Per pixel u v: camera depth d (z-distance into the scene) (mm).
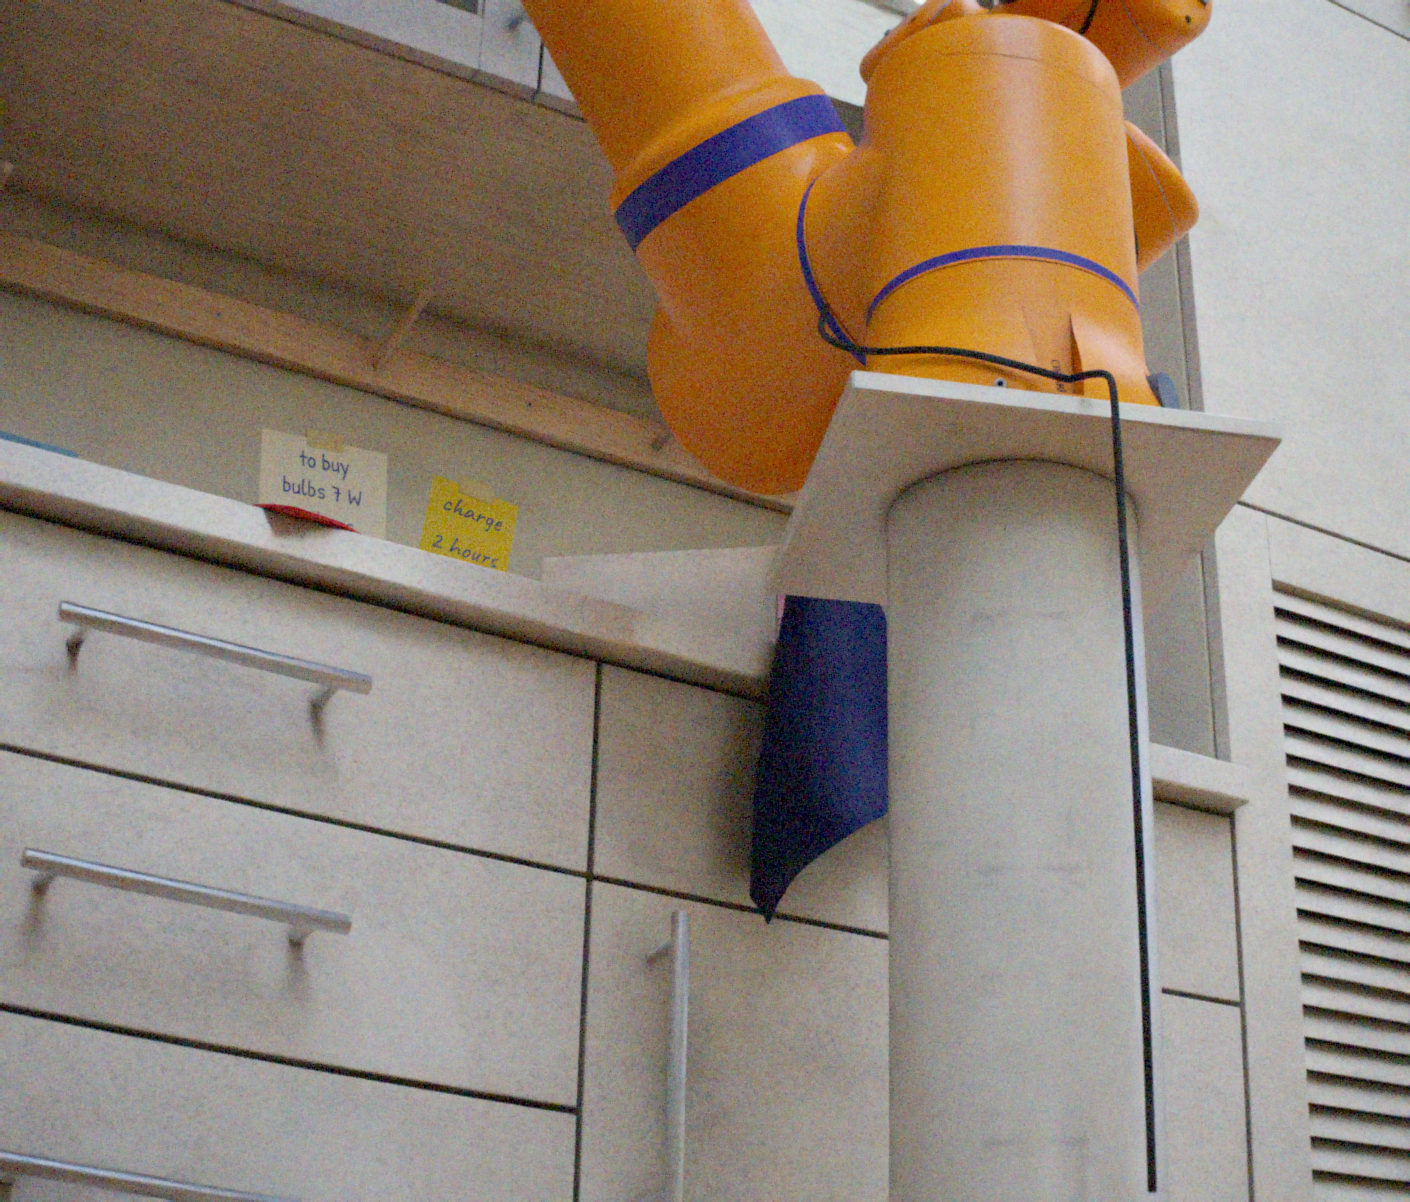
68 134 2064
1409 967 1899
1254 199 2147
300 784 1461
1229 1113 1727
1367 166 2260
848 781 1582
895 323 1313
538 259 2235
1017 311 1274
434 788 1506
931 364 1257
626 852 1559
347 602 1525
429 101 2022
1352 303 2163
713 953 1562
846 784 1578
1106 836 1167
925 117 1353
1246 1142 1734
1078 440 1230
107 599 1442
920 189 1334
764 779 1580
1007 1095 1103
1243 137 2175
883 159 1372
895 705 1243
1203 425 1220
